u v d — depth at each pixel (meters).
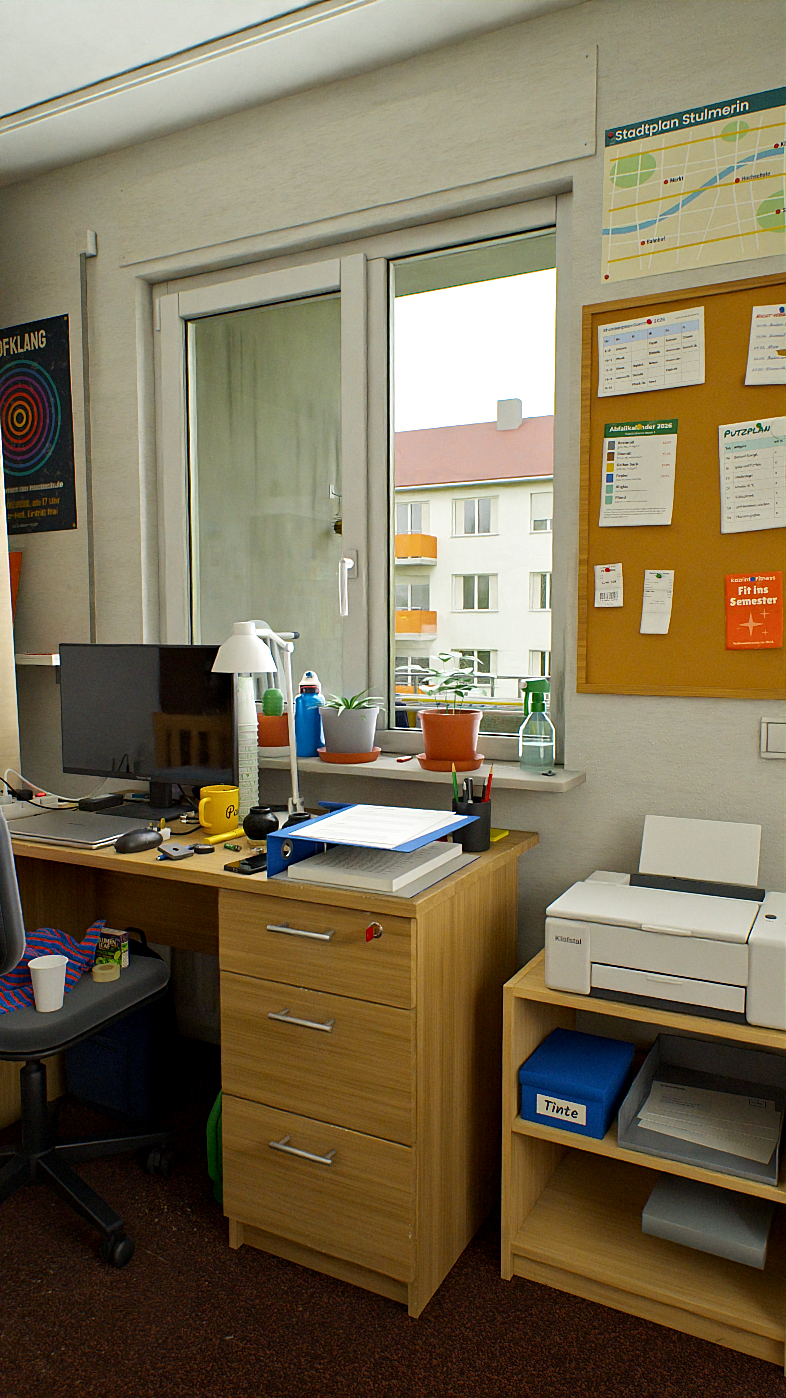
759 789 1.841
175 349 2.486
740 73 1.768
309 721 2.213
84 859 1.856
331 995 1.622
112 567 2.588
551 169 1.946
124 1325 1.595
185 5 1.901
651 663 1.911
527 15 1.932
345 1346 1.548
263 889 1.656
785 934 1.488
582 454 1.938
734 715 1.853
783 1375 1.490
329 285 2.257
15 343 2.696
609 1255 1.667
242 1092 1.729
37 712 2.765
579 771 2.003
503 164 1.985
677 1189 1.658
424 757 2.099
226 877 1.692
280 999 1.674
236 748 2.090
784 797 1.821
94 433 2.584
